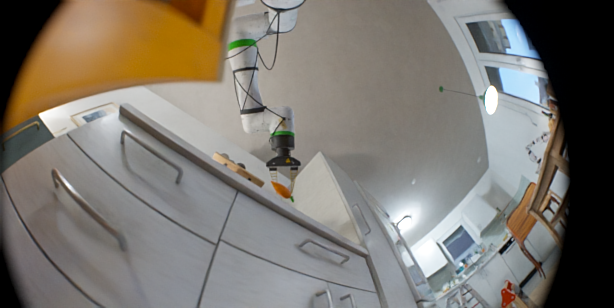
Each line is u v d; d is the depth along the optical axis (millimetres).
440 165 1973
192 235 226
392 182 2178
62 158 106
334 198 941
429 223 2732
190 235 224
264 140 1898
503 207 1334
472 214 1881
